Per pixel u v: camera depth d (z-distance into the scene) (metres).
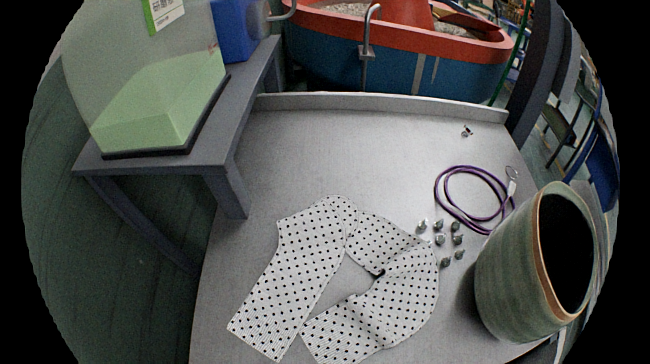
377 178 0.355
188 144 0.225
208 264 0.282
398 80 0.664
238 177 0.285
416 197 0.334
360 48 0.592
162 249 0.463
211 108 0.269
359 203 0.331
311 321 0.241
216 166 0.221
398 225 0.309
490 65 0.593
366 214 0.318
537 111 0.477
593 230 0.135
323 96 0.430
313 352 0.220
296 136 0.412
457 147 0.392
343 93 0.428
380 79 0.681
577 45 0.209
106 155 0.227
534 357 0.166
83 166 0.234
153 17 0.132
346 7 1.106
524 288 0.144
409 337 0.225
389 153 0.384
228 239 0.303
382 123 0.428
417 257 0.258
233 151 0.242
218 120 0.259
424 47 0.557
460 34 0.912
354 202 0.332
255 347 0.222
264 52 0.367
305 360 0.216
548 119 1.464
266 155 0.388
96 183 0.272
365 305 0.235
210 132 0.248
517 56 1.739
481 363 0.188
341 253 0.287
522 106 0.491
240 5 0.275
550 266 0.221
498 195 0.325
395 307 0.245
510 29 1.518
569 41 0.234
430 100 0.419
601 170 0.721
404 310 0.242
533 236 0.149
